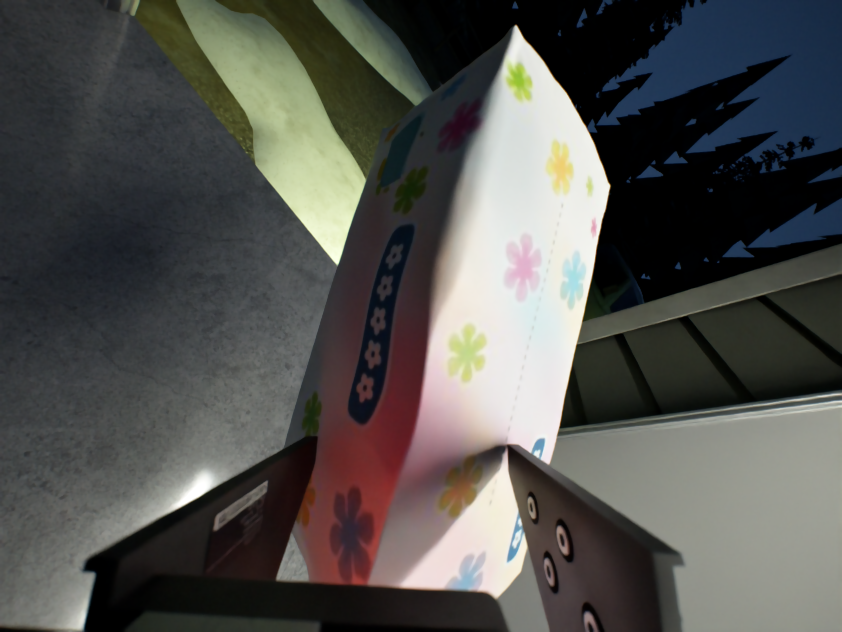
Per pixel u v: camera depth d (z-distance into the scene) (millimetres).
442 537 97
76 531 221
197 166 411
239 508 63
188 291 345
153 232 337
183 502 275
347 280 137
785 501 409
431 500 92
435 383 88
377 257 118
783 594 354
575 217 132
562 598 69
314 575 100
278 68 1812
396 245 109
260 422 356
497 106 94
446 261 88
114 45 378
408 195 113
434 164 105
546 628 448
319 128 1915
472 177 91
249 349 377
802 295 653
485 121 93
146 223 335
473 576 111
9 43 293
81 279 275
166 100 409
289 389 401
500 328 103
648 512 484
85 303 271
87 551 222
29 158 275
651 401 675
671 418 556
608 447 595
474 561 110
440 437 91
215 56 1518
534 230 110
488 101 94
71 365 250
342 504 97
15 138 272
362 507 90
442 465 93
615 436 603
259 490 72
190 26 1482
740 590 374
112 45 376
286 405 389
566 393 818
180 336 322
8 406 217
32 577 200
